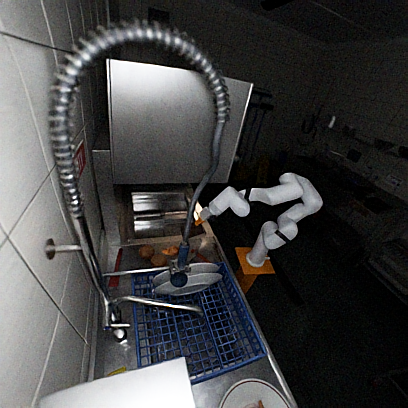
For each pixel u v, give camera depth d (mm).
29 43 310
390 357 1565
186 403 312
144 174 906
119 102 686
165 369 351
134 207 1602
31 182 317
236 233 2695
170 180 970
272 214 3230
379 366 1492
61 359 371
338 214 3155
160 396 314
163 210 1636
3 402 222
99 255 881
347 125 2880
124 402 300
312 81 3399
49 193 393
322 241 2849
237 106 832
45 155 375
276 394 622
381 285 2266
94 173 903
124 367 627
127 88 665
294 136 4035
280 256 2459
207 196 3343
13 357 240
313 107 3479
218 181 1063
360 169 2744
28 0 314
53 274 383
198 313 529
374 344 1637
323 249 2698
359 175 2749
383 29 2096
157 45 237
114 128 739
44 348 313
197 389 632
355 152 2744
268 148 4107
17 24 281
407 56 2121
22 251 278
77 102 598
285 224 930
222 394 630
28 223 302
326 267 2405
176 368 355
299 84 3372
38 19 342
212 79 299
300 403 1224
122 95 674
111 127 733
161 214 1472
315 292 2057
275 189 841
